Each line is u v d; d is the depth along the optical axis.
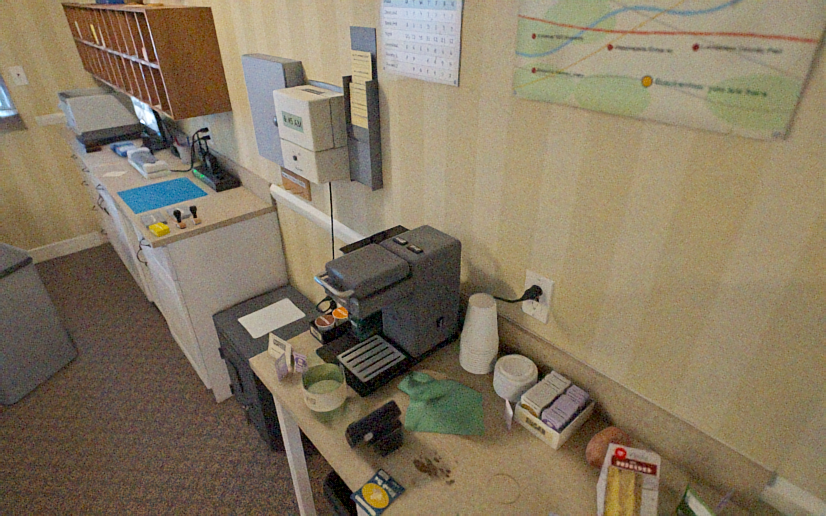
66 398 2.224
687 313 0.785
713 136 0.666
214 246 1.883
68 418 2.120
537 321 1.056
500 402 1.025
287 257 2.099
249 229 1.958
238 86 1.859
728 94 0.633
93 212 3.472
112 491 1.808
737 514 0.802
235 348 1.799
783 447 0.741
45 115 3.076
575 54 0.774
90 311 2.828
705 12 0.621
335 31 1.253
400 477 0.871
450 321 1.146
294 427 1.281
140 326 2.696
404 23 1.046
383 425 0.857
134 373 2.365
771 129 0.611
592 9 0.729
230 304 2.032
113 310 2.834
